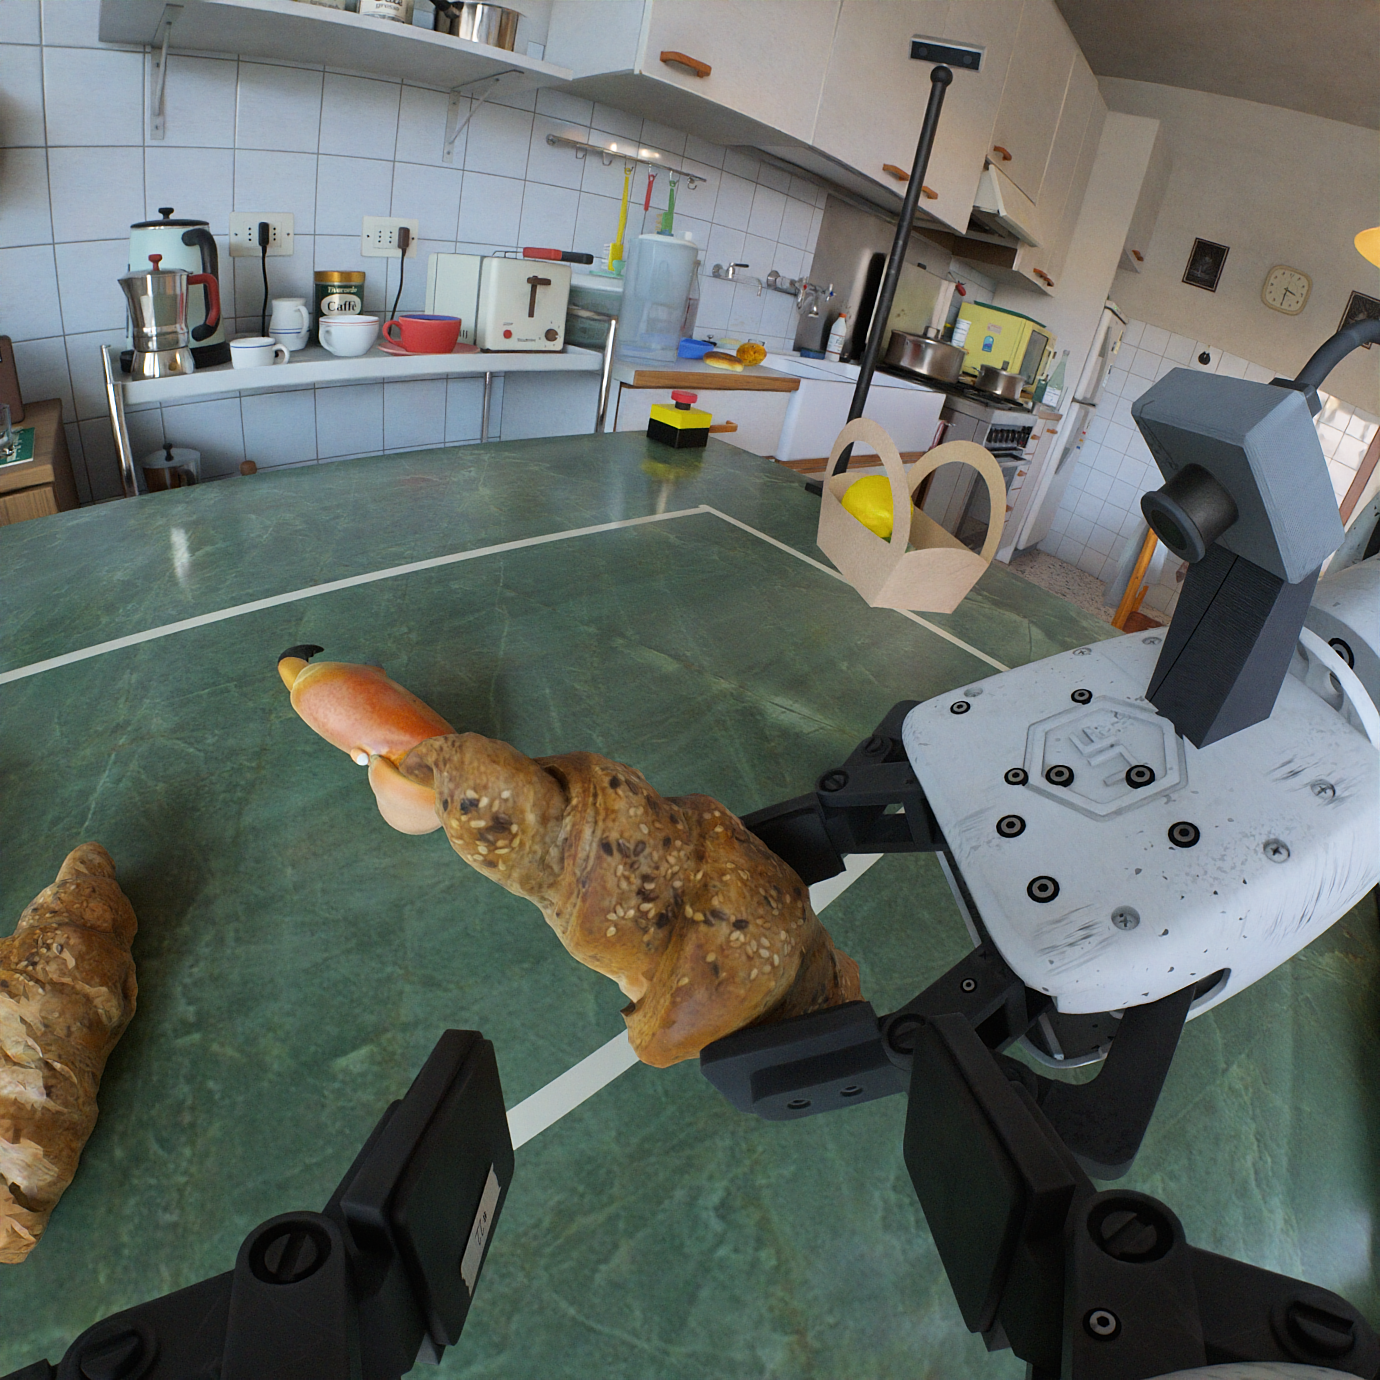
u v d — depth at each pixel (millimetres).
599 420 1133
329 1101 186
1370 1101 218
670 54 886
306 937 237
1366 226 1924
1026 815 132
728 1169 195
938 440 2216
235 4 512
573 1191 181
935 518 2325
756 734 408
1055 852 121
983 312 2545
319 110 831
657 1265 164
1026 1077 103
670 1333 147
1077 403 2841
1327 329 2236
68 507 681
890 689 482
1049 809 130
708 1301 156
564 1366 134
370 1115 186
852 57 1156
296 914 244
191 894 237
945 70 563
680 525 684
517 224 1221
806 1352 145
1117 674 153
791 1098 124
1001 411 2083
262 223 863
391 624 437
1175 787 119
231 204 829
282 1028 203
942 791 149
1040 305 2761
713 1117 211
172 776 285
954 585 584
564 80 876
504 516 628
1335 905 98
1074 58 1751
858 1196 190
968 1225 64
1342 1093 224
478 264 968
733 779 370
